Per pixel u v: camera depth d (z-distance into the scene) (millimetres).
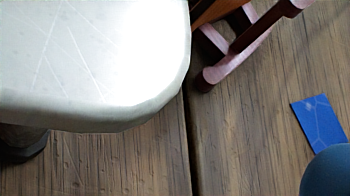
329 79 343
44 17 190
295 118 323
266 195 297
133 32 202
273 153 308
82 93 186
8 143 244
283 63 333
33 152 248
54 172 257
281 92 325
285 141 314
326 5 365
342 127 335
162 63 202
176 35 209
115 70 194
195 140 292
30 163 254
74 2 196
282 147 312
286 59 335
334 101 339
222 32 323
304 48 344
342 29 363
